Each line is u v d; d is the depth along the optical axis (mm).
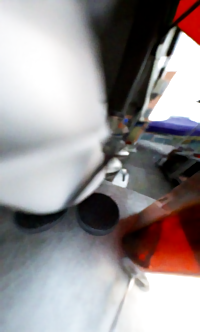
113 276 81
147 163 2802
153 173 2069
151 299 73
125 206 163
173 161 2307
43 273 76
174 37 2088
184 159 2026
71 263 84
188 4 901
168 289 80
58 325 57
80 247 96
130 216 144
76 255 90
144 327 62
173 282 85
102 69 2638
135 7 1093
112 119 918
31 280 71
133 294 74
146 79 2319
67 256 88
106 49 1962
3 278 70
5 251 83
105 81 3254
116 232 117
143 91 2950
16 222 100
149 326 63
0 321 55
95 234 107
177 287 82
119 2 1077
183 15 849
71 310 63
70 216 126
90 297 69
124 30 1536
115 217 127
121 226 126
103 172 63
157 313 68
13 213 116
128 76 1288
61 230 108
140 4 969
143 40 1075
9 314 58
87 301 67
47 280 73
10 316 57
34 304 62
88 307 65
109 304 68
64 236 103
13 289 66
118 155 665
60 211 118
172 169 2208
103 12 1197
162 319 66
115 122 931
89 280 77
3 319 56
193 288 83
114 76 2859
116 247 102
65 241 99
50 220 107
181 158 2198
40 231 99
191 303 75
